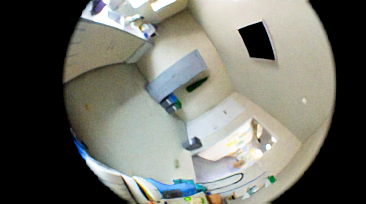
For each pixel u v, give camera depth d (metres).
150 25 1.470
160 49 2.157
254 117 1.736
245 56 1.414
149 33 1.542
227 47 1.809
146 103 1.714
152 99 2.066
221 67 2.717
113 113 0.680
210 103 3.054
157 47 2.115
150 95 2.081
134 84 1.616
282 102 0.915
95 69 0.458
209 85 2.824
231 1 0.676
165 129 1.752
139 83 1.849
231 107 2.575
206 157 2.175
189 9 1.831
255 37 0.846
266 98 1.413
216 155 2.292
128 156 0.438
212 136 2.037
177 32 2.102
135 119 1.103
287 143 0.521
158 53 2.180
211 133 2.133
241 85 2.370
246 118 1.893
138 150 0.696
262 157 0.766
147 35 1.393
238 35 1.191
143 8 0.822
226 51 1.982
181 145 1.802
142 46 1.532
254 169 0.627
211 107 3.121
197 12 1.671
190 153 1.808
